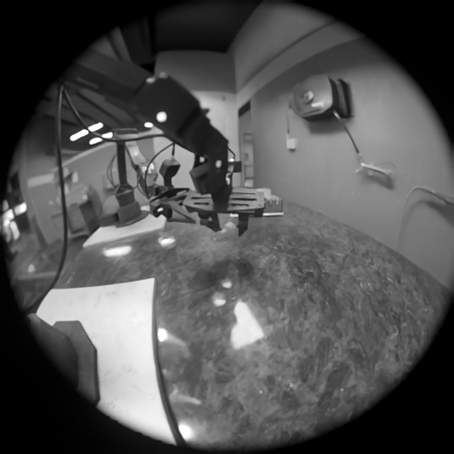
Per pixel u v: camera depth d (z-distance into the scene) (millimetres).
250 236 397
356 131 452
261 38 512
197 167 178
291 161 1078
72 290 137
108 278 219
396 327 64
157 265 283
